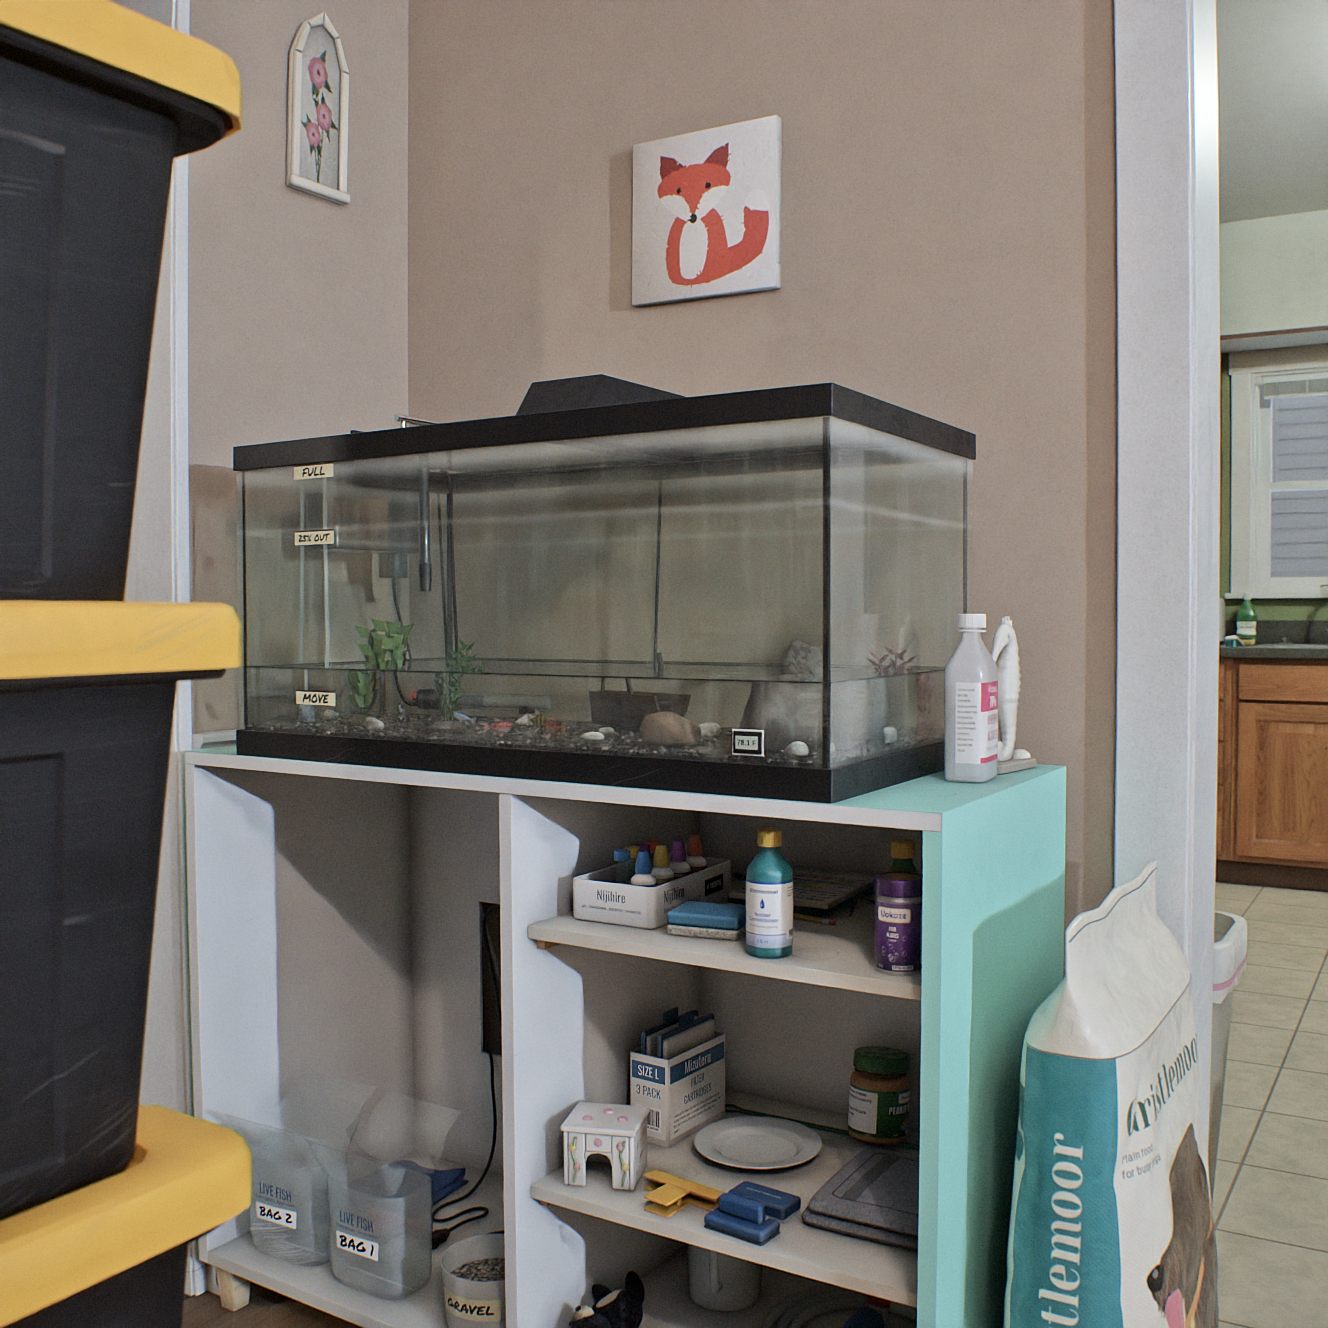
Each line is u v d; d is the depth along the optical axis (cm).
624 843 178.4
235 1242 193.4
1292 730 476.6
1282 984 359.5
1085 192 169.6
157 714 78.4
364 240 223.4
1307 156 432.7
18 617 68.0
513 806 157.6
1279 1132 255.8
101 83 72.9
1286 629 530.1
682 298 200.6
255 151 202.7
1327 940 407.3
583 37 211.2
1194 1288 140.4
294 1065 204.9
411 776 165.4
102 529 77.2
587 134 211.3
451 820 221.8
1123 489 166.6
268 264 205.6
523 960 159.7
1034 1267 130.8
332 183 215.2
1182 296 162.0
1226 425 541.9
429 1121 226.7
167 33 75.1
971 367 178.6
